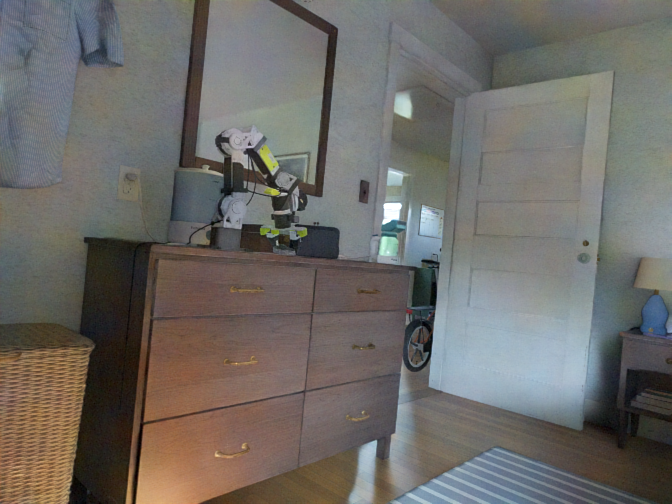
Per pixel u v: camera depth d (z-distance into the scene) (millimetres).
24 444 1103
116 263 1362
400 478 1896
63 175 1466
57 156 1374
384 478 1883
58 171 1390
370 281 1868
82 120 1495
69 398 1163
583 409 2670
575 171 2777
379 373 1949
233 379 1423
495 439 2435
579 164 2765
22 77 1285
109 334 1362
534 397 2832
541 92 2920
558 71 3155
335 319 1734
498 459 2166
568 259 2759
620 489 1984
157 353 1243
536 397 2825
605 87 2691
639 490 1992
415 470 1982
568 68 3113
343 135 2365
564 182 2803
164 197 1708
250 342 1460
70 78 1376
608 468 2195
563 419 2722
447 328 3279
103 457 1334
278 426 1566
